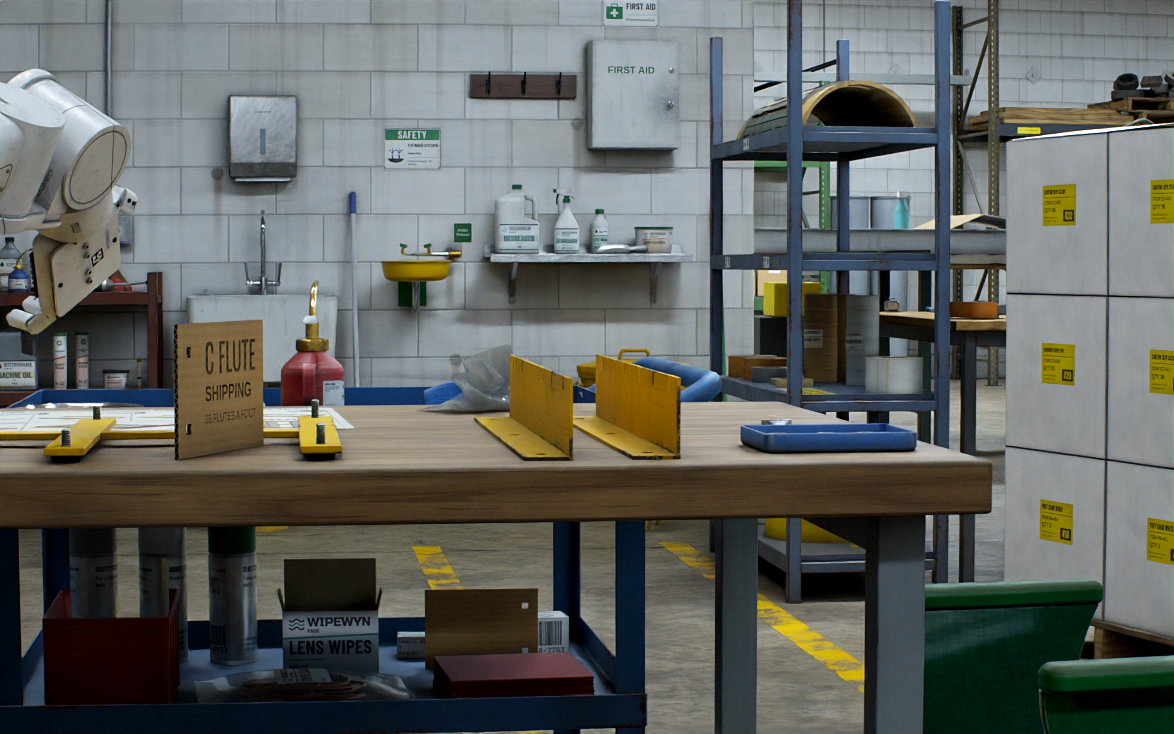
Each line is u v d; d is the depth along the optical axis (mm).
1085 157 5486
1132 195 5306
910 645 1790
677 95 9606
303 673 2736
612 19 9701
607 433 1985
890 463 1730
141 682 2588
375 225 9597
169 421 2167
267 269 9540
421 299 9630
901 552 1785
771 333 13052
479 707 2576
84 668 2577
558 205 9706
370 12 9554
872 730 1799
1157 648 5492
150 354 9038
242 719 2537
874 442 1819
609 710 2597
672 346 9804
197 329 1766
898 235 11971
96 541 2970
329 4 9527
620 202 9744
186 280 9493
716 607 2450
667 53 9592
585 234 9728
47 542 3089
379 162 9588
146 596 2980
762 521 7555
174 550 2980
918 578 1788
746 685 2429
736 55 9788
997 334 6827
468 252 9659
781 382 7150
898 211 12357
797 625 6304
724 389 7662
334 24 9534
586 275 9737
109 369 9462
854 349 7228
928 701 2458
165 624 2587
